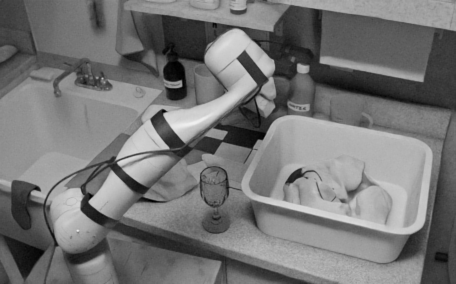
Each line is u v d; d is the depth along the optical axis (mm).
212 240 1267
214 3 1378
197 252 1351
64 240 932
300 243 1249
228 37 871
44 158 2127
